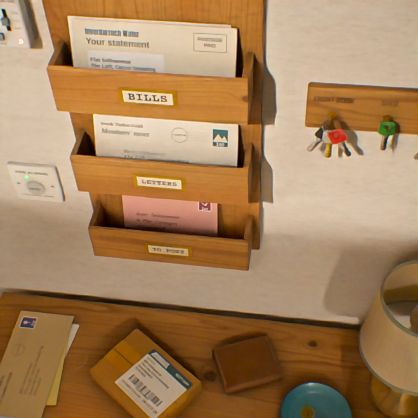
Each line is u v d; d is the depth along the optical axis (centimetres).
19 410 132.1
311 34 95.6
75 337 142.5
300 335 140.6
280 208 121.8
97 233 122.5
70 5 96.6
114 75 96.2
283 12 93.8
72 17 97.7
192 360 138.1
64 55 101.3
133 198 122.7
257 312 146.1
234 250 120.2
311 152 111.2
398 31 93.3
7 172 125.8
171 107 98.9
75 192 127.0
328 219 122.1
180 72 98.9
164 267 139.5
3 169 125.3
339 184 115.5
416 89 98.8
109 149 112.5
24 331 143.1
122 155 112.7
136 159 112.6
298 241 127.6
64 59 101.5
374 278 132.1
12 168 123.4
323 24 94.2
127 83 96.9
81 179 112.8
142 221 125.2
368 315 117.0
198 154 110.5
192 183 109.6
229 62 97.1
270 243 129.2
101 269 143.3
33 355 139.5
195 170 107.4
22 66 107.4
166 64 98.6
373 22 92.9
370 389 131.1
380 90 99.0
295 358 137.4
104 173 111.0
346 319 143.1
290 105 105.0
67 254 141.3
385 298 122.7
